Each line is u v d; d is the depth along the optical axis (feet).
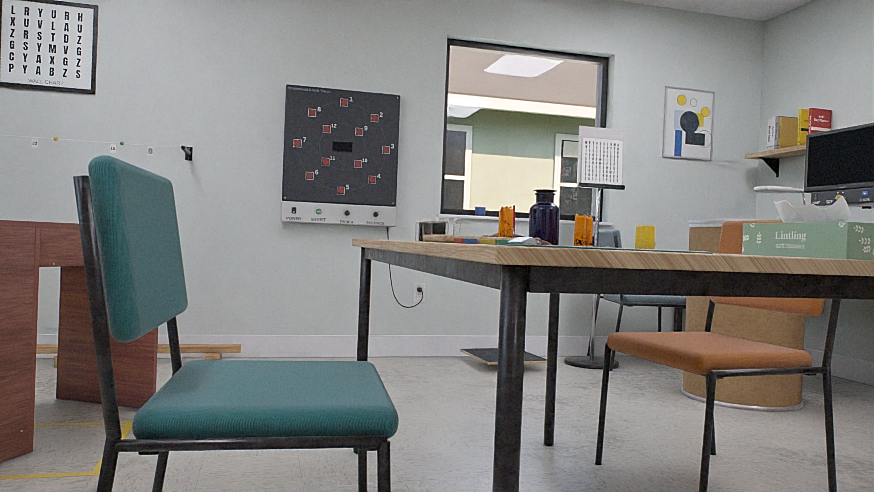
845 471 7.663
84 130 12.492
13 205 12.220
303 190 13.342
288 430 3.603
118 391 9.197
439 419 9.209
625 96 15.290
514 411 3.080
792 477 7.383
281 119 13.384
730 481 7.174
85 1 12.456
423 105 14.109
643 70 15.393
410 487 6.632
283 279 13.452
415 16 14.030
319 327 13.650
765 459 7.993
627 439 8.602
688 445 8.444
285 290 13.466
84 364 9.345
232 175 13.169
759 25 16.155
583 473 7.243
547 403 8.167
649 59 15.426
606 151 13.931
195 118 12.978
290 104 13.247
